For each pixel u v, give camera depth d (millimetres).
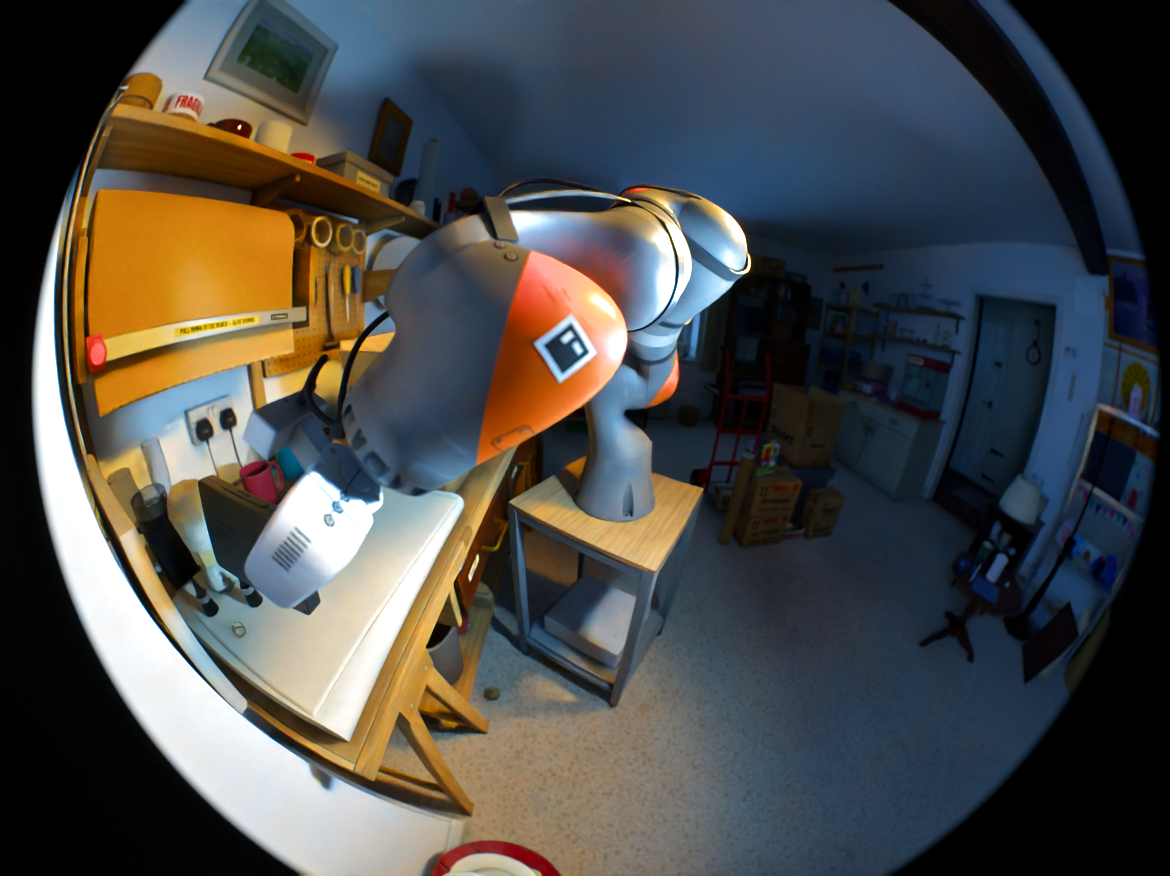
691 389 4151
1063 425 650
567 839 324
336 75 538
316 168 488
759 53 777
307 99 475
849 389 2977
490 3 610
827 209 2230
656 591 1442
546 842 307
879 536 1708
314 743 122
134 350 132
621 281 290
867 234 2456
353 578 347
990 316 2055
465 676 740
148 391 175
